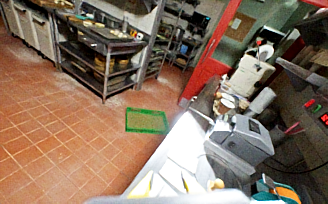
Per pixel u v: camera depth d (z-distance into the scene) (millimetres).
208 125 849
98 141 1480
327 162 619
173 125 2112
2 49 2125
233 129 619
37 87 1774
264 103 918
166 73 3678
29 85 1755
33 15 1871
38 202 965
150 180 162
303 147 796
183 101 2498
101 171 1260
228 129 625
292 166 789
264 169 711
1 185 967
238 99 1402
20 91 1636
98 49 1511
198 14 3501
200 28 3594
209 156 650
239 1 1601
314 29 1276
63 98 1781
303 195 476
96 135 1527
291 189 467
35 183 1038
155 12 1801
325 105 503
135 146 1588
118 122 1782
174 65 4456
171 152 589
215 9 3627
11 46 2263
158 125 1996
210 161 628
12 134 1245
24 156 1146
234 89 1546
